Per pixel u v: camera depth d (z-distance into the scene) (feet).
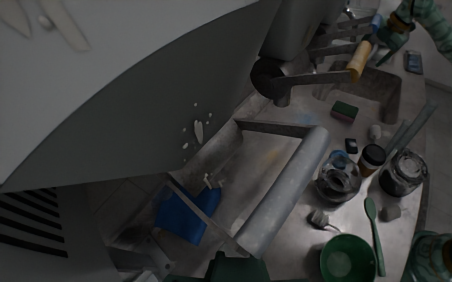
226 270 0.302
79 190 0.784
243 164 1.864
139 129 0.259
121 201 1.257
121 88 0.189
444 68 4.760
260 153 1.902
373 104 2.789
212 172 0.613
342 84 3.069
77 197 0.713
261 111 2.310
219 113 0.474
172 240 1.508
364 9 2.331
